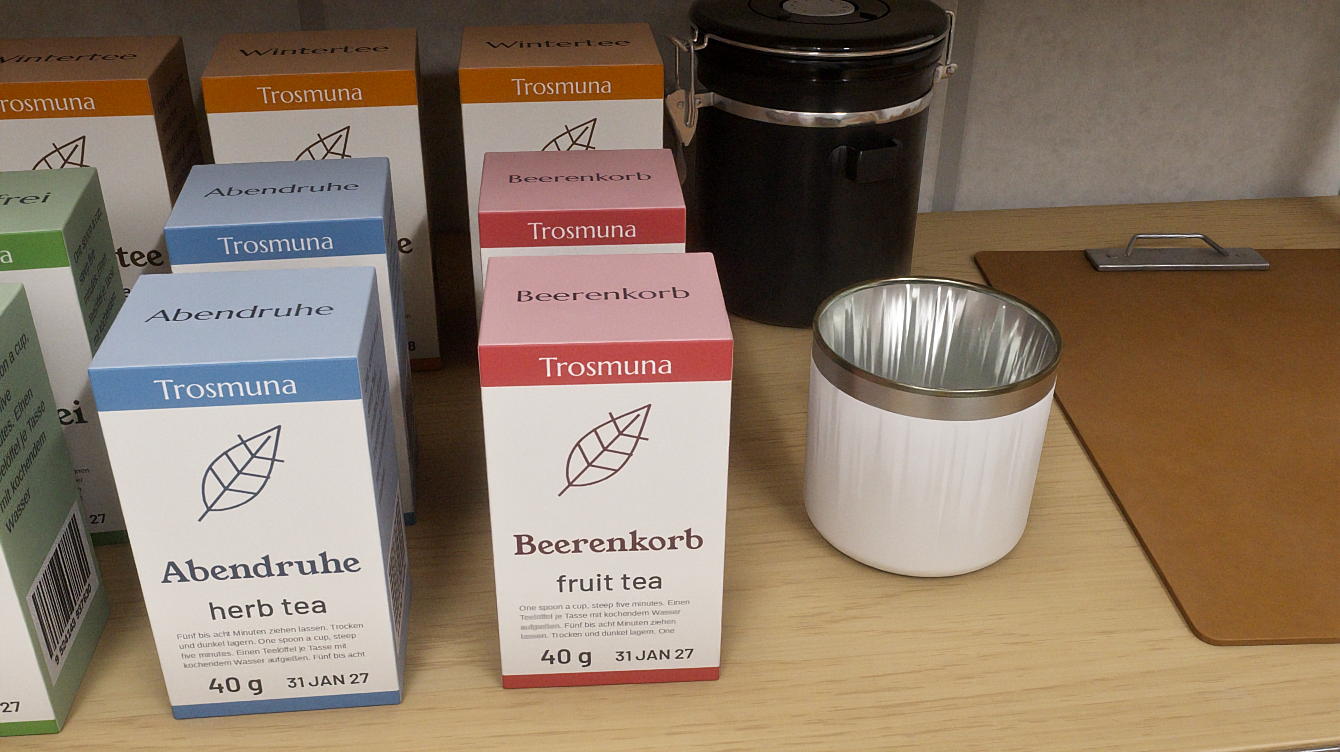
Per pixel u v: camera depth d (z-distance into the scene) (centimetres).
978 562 48.9
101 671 44.6
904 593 48.8
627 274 41.5
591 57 57.3
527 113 57.1
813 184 62.7
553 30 61.1
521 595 42.0
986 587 49.1
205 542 39.2
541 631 42.9
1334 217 81.1
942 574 48.9
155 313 38.8
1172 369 63.2
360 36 59.9
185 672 41.6
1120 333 66.4
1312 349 65.1
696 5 64.3
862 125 61.4
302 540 39.6
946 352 53.4
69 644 43.1
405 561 46.7
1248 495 54.0
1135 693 44.2
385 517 41.4
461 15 72.2
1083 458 56.9
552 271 41.6
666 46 74.7
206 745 41.7
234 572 39.9
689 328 38.3
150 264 58.2
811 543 51.4
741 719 43.0
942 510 47.2
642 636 43.3
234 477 38.2
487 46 58.7
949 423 45.2
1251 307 69.2
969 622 47.4
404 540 46.7
